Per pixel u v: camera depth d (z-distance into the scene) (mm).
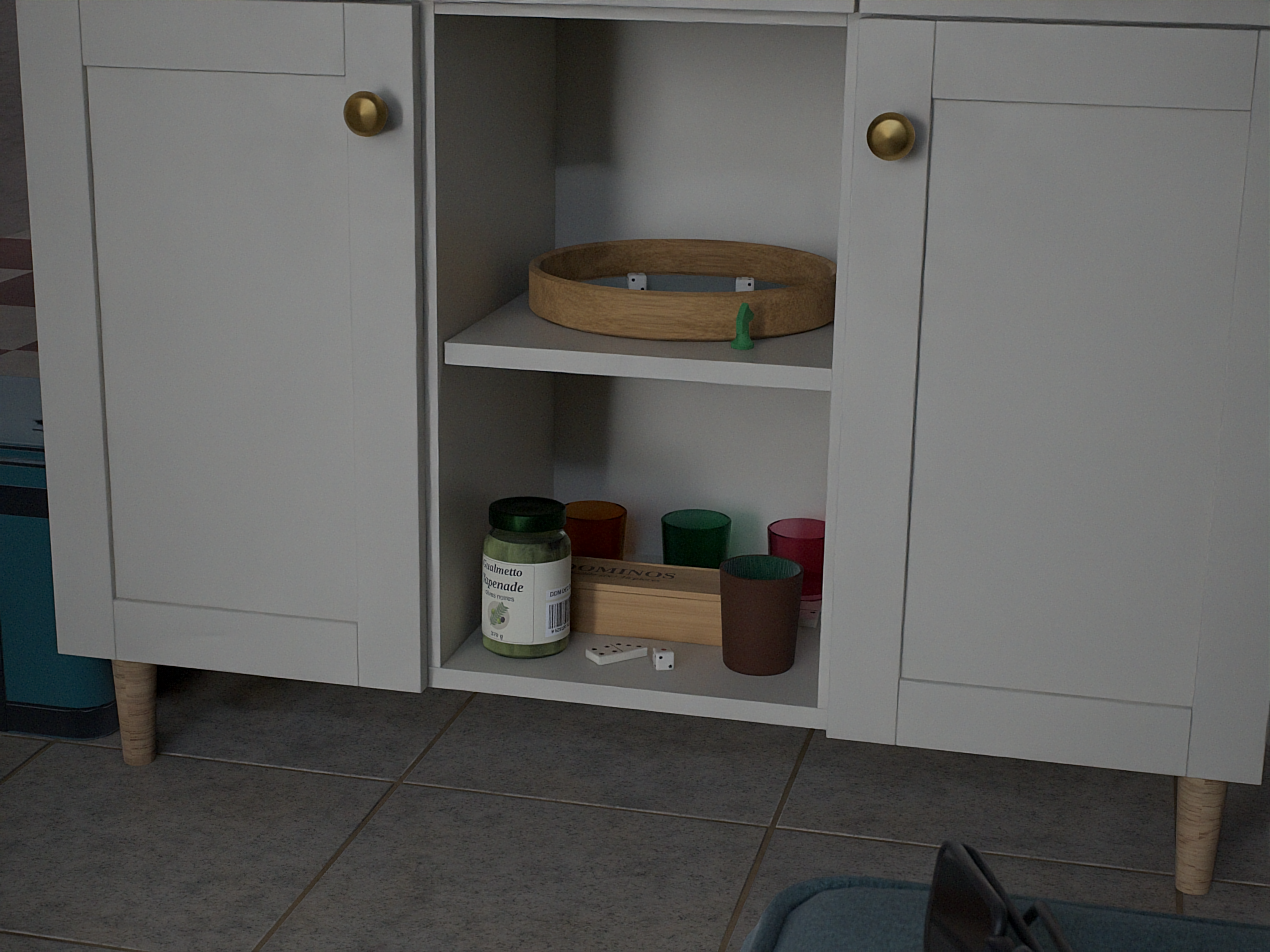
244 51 1588
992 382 1525
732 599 1692
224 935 1553
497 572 1713
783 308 1672
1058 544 1545
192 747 1889
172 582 1736
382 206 1595
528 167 1843
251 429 1681
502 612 1718
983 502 1550
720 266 1896
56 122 1642
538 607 1714
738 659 1705
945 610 1580
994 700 1583
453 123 1630
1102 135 1459
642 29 1876
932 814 1776
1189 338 1482
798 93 1857
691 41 1868
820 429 1936
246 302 1652
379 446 1650
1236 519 1501
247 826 1733
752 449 1957
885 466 1554
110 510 1731
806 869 1673
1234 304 1461
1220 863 1695
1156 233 1468
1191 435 1500
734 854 1697
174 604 1738
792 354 1623
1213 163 1446
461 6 1558
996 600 1568
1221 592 1518
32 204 1666
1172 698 1556
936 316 1522
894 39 1469
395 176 1586
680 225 1916
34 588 1858
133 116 1632
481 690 1708
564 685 1688
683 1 1498
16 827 1724
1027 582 1559
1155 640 1547
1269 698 1531
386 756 1876
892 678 1598
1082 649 1562
